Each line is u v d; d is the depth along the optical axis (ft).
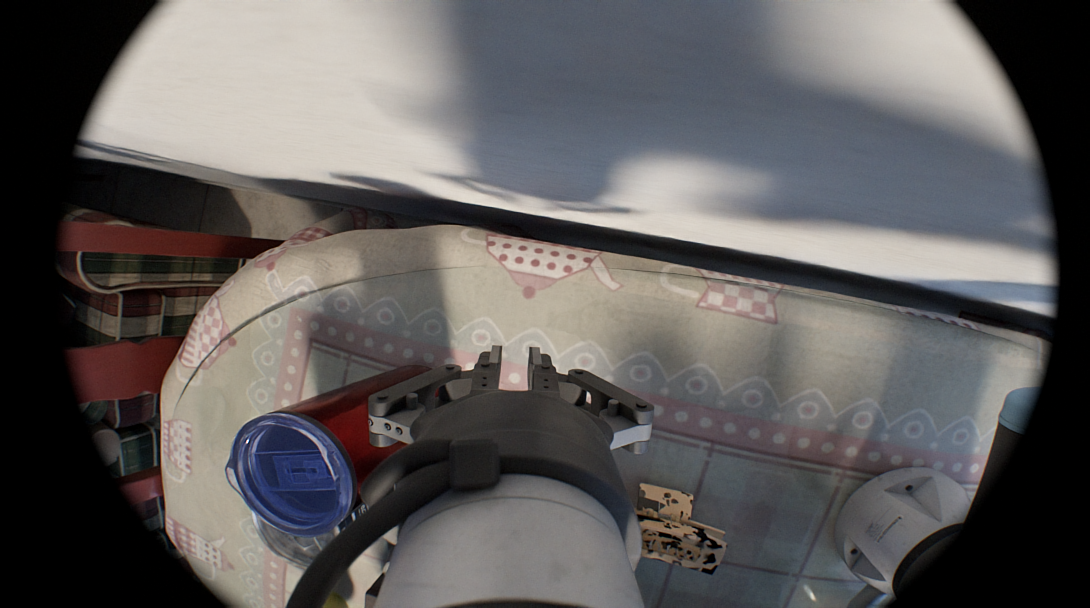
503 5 0.217
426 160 0.750
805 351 1.160
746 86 0.256
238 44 0.318
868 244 0.709
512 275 1.295
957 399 1.087
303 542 1.016
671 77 0.266
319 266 1.414
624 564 0.305
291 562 1.020
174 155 1.571
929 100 0.212
